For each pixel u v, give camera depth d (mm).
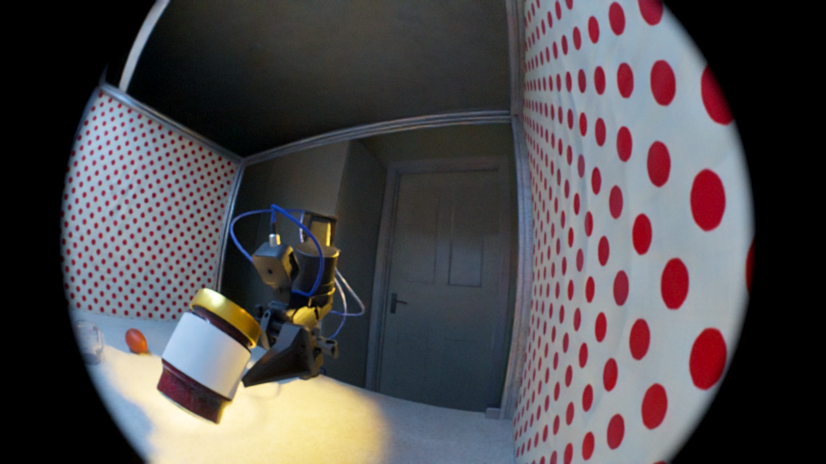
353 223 1460
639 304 82
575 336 169
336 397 456
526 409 288
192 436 169
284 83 1479
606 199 128
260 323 244
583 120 151
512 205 1512
